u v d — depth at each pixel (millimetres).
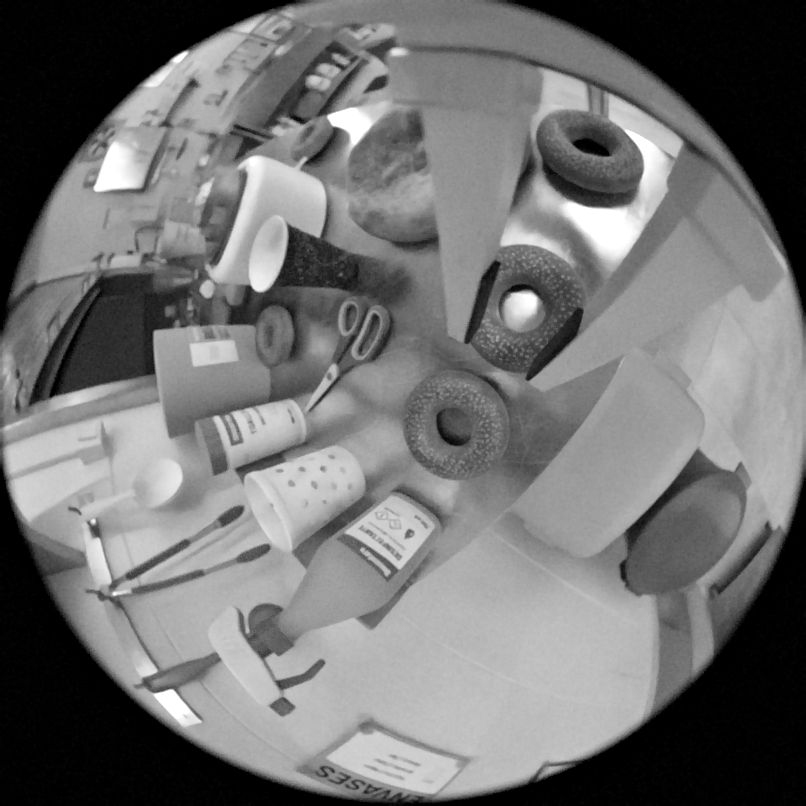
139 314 1540
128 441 280
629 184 86
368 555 193
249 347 387
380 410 286
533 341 156
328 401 335
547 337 149
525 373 176
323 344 321
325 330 315
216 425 265
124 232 897
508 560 460
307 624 129
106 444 230
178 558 205
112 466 220
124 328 1433
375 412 290
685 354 553
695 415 235
